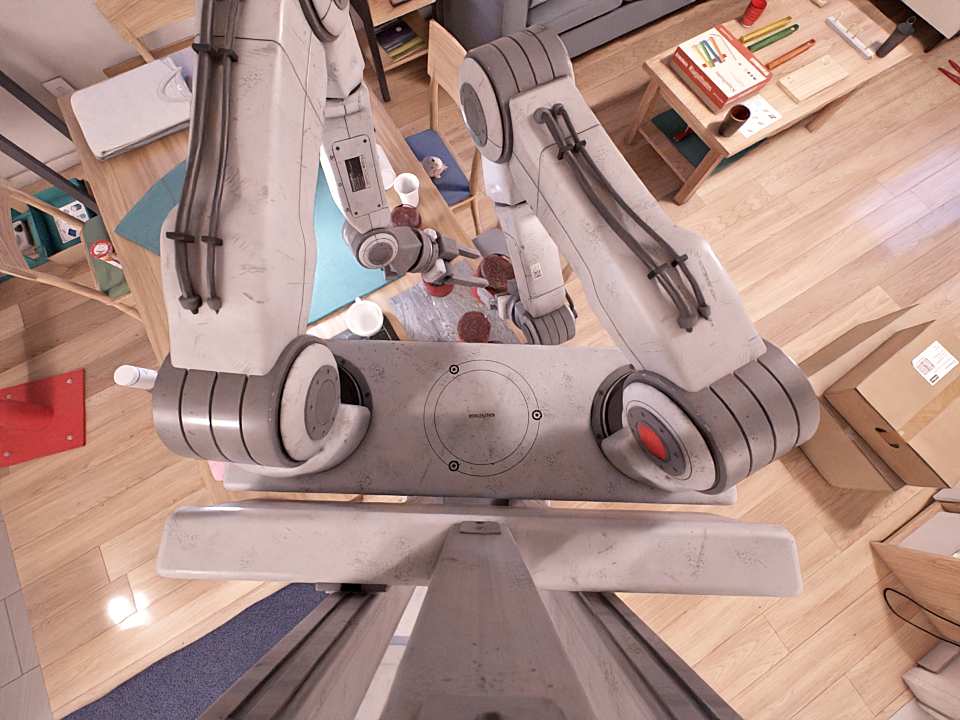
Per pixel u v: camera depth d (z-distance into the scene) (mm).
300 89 271
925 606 1484
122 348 1772
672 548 297
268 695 166
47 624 1478
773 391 254
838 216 1978
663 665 207
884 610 1504
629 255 272
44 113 1738
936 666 1411
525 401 407
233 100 245
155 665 1436
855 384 1347
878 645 1474
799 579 293
